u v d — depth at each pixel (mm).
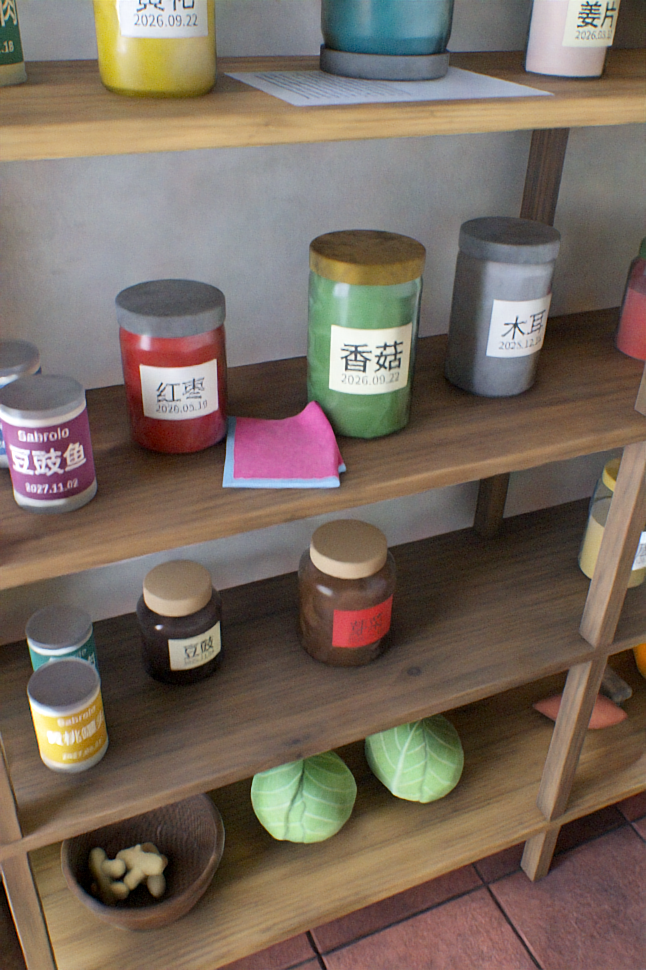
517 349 979
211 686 1082
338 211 1061
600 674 1200
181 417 854
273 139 636
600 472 1514
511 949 1347
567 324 1214
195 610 1035
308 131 643
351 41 762
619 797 1411
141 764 979
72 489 787
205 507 807
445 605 1226
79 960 1153
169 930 1191
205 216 996
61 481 776
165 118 599
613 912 1405
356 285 831
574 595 1253
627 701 1574
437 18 757
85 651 1017
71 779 959
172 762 983
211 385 855
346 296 836
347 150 1026
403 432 939
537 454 921
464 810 1368
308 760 1272
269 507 811
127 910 1119
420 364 1087
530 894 1426
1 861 900
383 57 759
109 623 1173
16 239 924
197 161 961
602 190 1209
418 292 861
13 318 964
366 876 1268
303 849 1301
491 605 1229
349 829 1333
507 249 917
